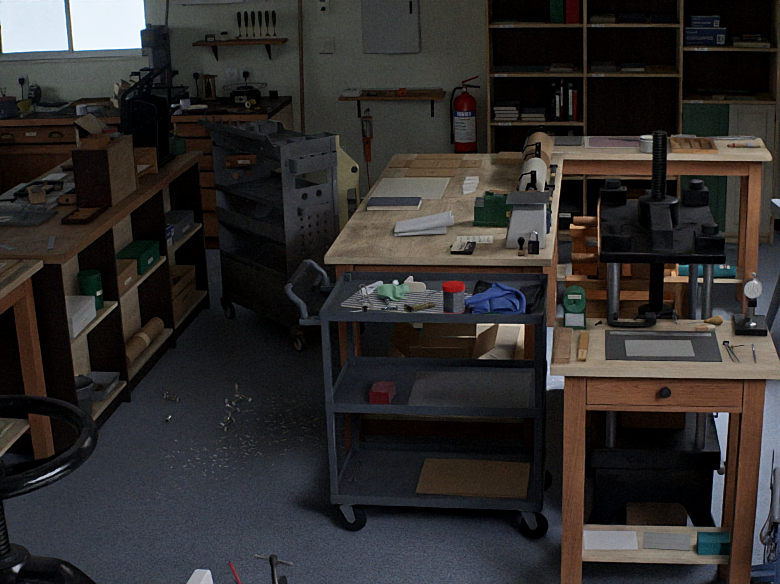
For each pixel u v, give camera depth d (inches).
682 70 297.40
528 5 311.28
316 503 189.07
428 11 315.96
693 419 174.35
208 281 295.09
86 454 80.13
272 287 251.21
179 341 257.51
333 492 177.47
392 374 185.41
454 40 317.25
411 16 312.62
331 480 176.93
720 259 155.96
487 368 186.25
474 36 316.18
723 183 304.20
